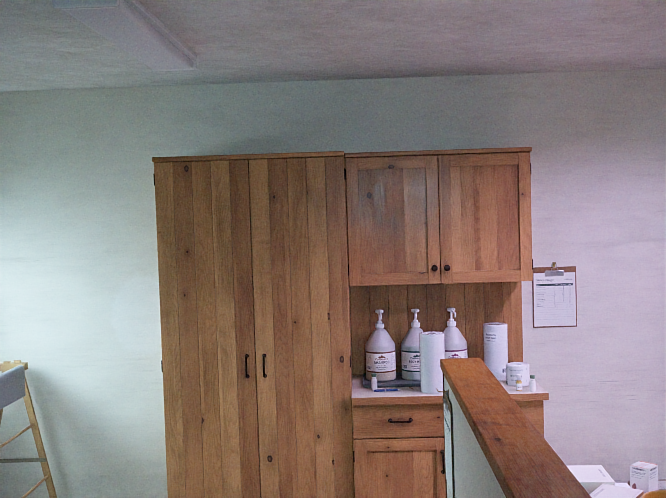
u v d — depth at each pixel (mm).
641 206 4584
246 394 4202
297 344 4184
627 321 4617
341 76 4473
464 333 4628
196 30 3209
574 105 4566
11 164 4657
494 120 4581
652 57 4170
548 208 4597
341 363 4183
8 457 4739
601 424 4648
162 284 4185
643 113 4559
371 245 4319
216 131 4621
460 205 4298
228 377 4200
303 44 3553
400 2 2862
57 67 3927
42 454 4645
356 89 4591
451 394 2852
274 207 4153
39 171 4655
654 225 4587
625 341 4622
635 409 4639
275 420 4205
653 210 4584
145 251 4663
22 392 4532
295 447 4209
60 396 4715
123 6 2581
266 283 4173
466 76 4573
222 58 3825
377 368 4452
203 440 4219
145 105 4623
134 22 2754
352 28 3261
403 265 4320
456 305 4621
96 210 4658
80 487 4737
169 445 4225
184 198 4162
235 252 4169
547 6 2990
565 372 4639
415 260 4318
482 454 2144
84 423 4719
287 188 4148
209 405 4210
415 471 4169
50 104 4636
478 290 4614
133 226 4658
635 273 4603
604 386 4637
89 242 4668
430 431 4148
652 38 3664
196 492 4233
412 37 3476
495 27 3326
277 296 4174
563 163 4583
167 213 4167
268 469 4218
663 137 4563
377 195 4306
